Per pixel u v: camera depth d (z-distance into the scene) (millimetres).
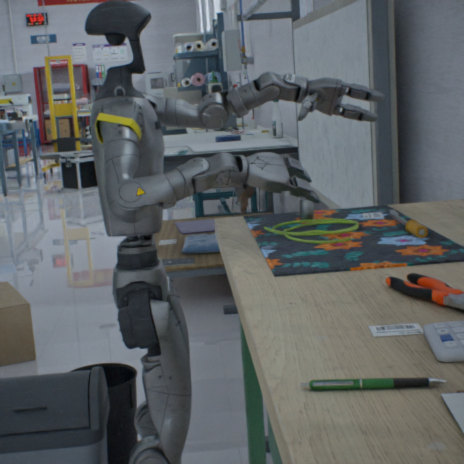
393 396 766
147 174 1645
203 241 4658
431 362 847
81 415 1832
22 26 18698
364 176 2572
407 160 2550
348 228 1567
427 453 648
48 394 1854
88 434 1810
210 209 7464
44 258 5746
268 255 1397
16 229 7079
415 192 2490
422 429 691
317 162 3416
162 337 1637
